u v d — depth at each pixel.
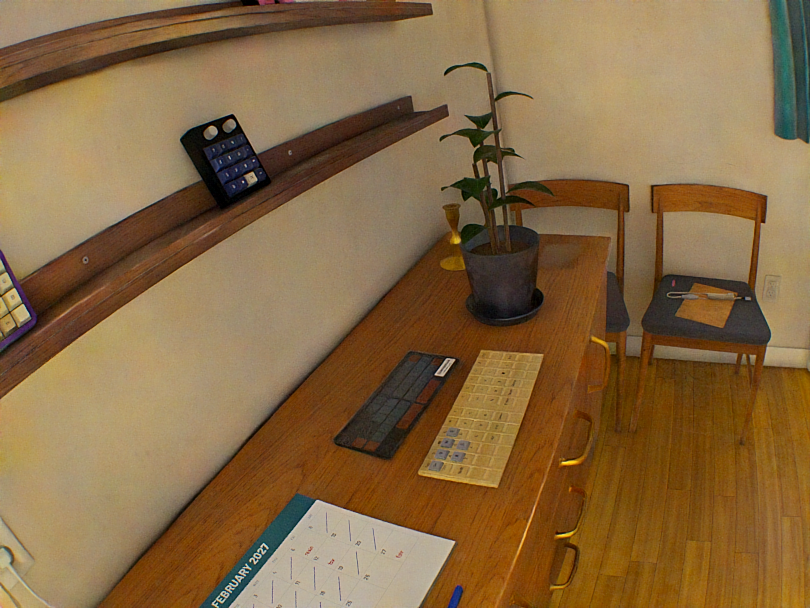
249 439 0.805
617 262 1.863
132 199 0.577
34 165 0.441
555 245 1.272
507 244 0.965
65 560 0.473
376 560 0.555
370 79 1.059
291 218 0.873
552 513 0.822
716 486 1.410
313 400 0.864
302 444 0.767
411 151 1.257
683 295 1.585
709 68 1.470
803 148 1.423
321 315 0.973
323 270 0.969
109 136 0.531
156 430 0.631
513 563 0.528
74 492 0.502
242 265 0.774
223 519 0.641
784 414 1.585
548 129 1.849
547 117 1.828
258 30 0.676
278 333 0.863
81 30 0.448
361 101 1.036
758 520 1.234
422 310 1.083
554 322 0.962
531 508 0.595
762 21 1.283
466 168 1.602
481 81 1.696
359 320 1.096
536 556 0.736
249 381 0.803
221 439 0.747
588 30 1.600
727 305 1.508
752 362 1.881
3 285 0.393
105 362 0.555
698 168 1.663
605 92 1.689
